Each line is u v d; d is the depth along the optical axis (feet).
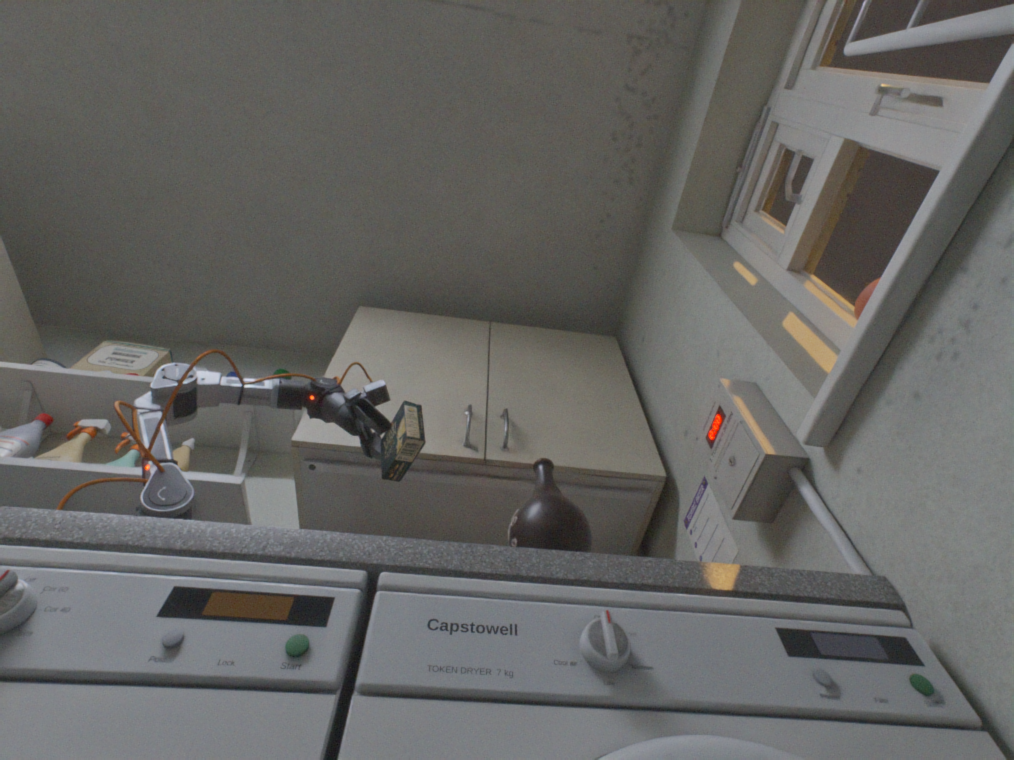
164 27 5.008
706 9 4.955
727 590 2.072
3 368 4.752
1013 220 1.892
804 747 1.575
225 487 4.045
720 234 5.270
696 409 4.239
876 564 2.312
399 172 5.755
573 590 1.898
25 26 4.985
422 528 4.629
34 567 1.695
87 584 1.648
